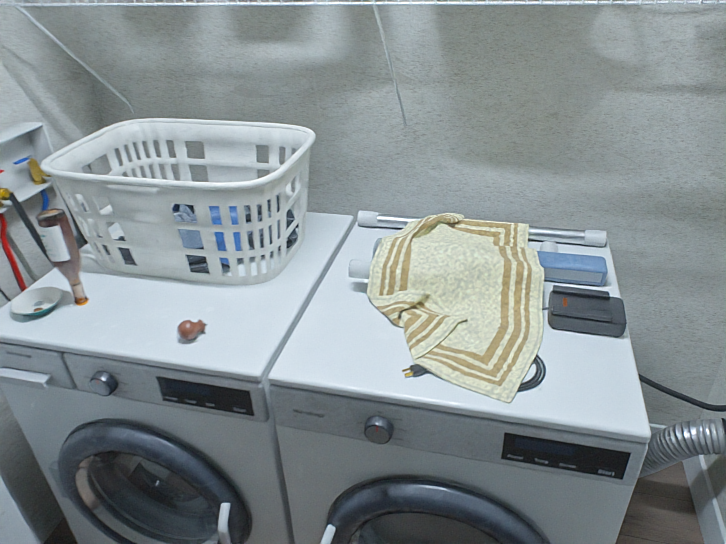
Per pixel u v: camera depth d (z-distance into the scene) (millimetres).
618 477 1000
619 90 1505
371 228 1593
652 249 1710
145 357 1152
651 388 1971
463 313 1233
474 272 1261
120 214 1303
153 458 1253
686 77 1451
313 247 1511
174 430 1261
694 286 1739
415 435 1072
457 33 1530
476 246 1294
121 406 1263
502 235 1488
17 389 1328
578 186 1666
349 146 1777
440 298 1245
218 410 1177
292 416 1130
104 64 1837
